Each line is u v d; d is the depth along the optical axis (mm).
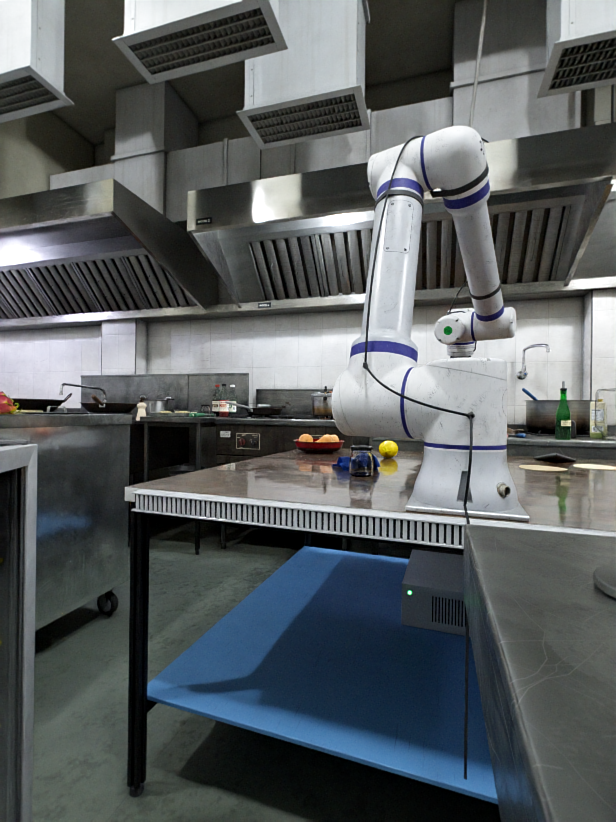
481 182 992
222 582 2245
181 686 1052
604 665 118
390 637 1296
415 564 1548
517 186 2034
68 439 1605
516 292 2692
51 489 1537
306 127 1976
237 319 3498
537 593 166
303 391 3273
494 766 130
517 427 2849
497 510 753
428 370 838
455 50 2518
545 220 2449
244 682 1071
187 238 3099
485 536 242
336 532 785
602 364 2598
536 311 2842
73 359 4003
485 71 2468
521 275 2693
